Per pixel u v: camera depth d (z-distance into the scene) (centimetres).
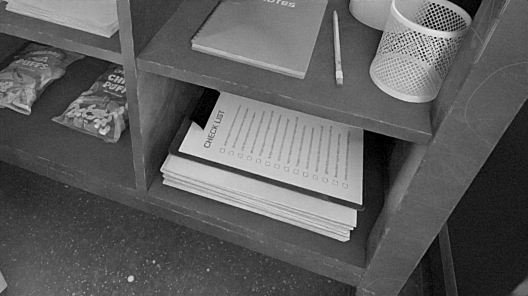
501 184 55.0
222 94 77.8
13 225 79.5
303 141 69.1
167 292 71.1
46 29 53.5
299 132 70.8
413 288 73.8
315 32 54.3
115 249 76.8
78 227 79.9
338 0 64.6
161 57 49.9
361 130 72.0
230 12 57.5
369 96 46.0
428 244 49.7
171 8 57.3
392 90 45.8
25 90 78.3
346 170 64.6
